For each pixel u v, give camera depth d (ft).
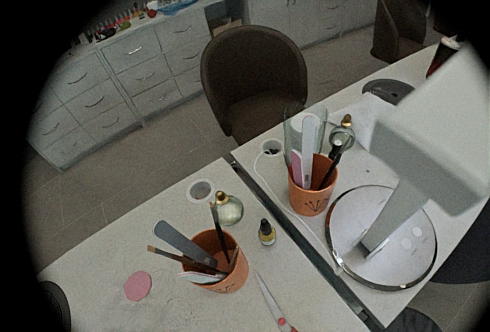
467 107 0.206
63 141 4.891
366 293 1.132
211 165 1.705
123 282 1.257
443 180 0.201
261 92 4.137
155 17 4.560
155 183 4.949
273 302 1.129
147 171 5.172
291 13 6.330
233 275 0.962
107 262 1.333
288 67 3.597
